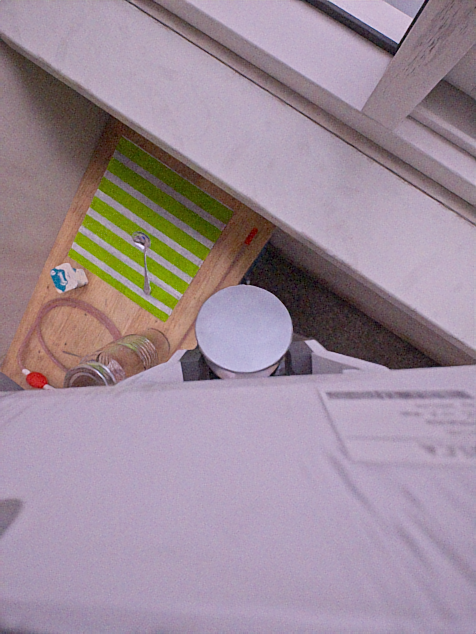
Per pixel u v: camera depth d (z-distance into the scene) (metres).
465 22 0.123
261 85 0.234
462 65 0.172
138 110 0.258
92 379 0.324
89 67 0.259
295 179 0.243
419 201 0.229
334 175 0.237
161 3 0.233
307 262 0.885
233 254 0.473
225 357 0.073
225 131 0.247
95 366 0.326
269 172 0.246
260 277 1.193
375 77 0.200
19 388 0.763
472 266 0.230
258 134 0.242
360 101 0.205
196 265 0.488
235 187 0.255
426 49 0.142
